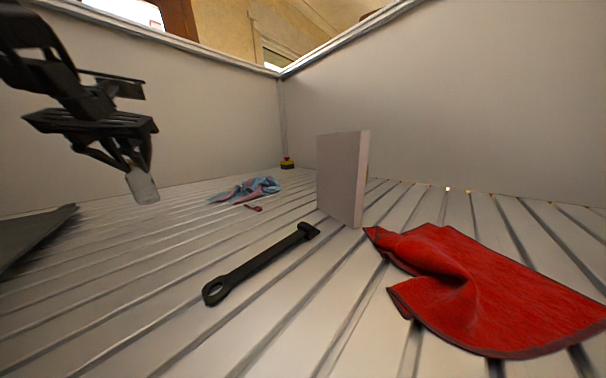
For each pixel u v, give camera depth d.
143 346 0.135
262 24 1.549
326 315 0.153
